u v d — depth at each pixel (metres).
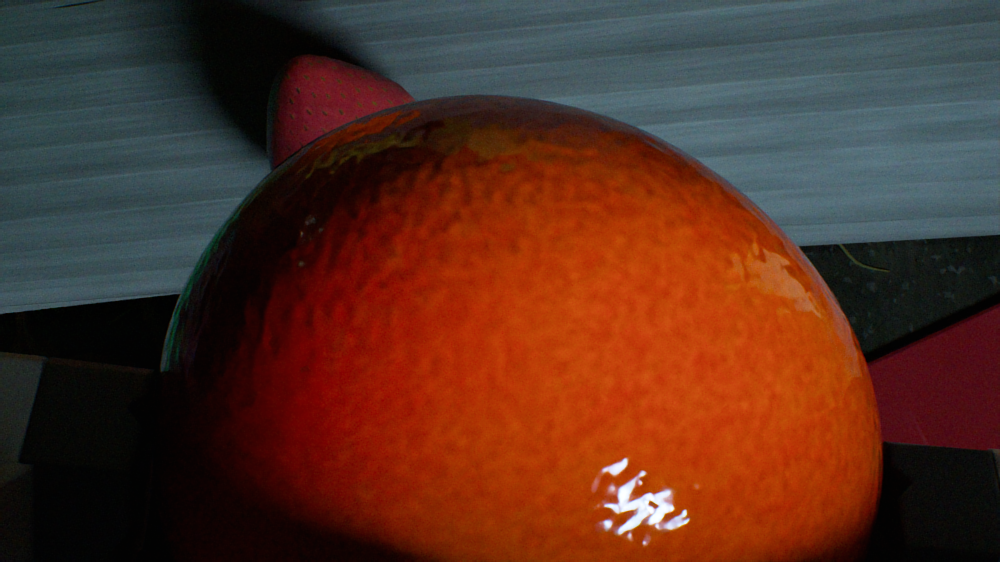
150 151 0.420
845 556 0.220
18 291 0.438
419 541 0.206
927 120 0.366
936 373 1.222
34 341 1.444
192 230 0.421
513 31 0.390
